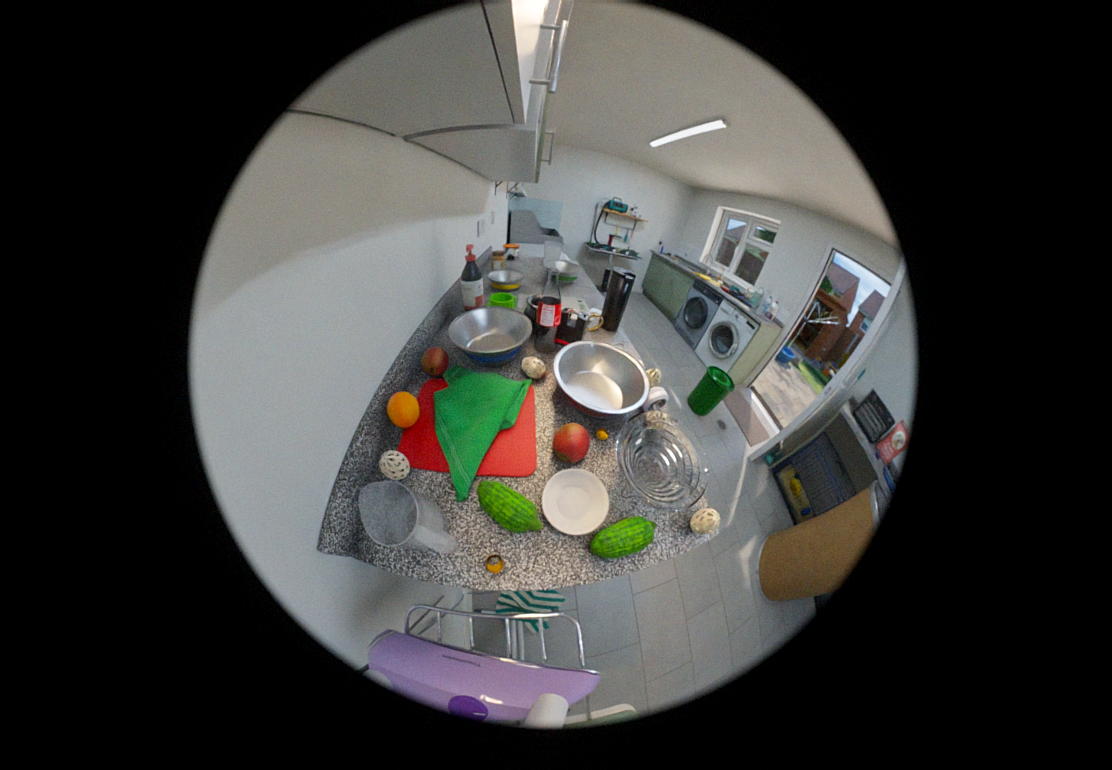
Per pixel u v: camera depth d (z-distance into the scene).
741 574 0.528
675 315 2.775
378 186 0.195
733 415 1.590
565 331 0.522
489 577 0.167
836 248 0.601
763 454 1.235
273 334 0.088
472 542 0.199
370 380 0.274
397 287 0.337
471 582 0.157
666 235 3.052
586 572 0.185
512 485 0.274
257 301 0.062
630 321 2.738
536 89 0.171
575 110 1.045
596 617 0.501
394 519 0.191
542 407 0.395
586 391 0.440
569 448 0.280
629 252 2.851
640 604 0.537
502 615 0.136
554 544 0.214
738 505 0.916
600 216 2.752
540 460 0.312
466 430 0.320
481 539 0.205
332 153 0.082
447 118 0.156
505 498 0.219
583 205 2.718
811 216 0.756
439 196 0.419
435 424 0.318
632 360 0.434
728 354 1.757
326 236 0.136
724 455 1.253
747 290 1.783
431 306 0.516
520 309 0.684
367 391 0.265
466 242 0.742
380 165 0.176
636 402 0.346
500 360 0.444
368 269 0.239
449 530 0.204
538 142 0.518
